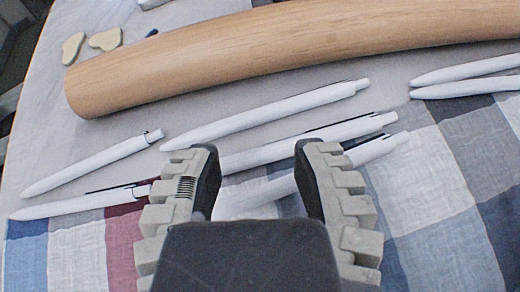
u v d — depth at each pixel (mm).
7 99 1466
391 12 151
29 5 1996
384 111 168
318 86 186
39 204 191
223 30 163
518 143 140
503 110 151
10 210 195
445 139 152
